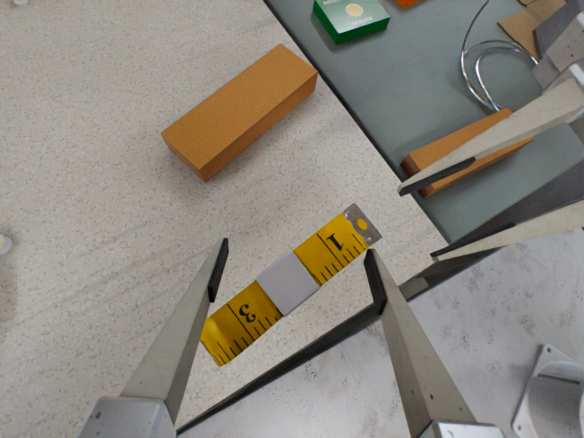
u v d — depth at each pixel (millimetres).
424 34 534
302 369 393
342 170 346
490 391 396
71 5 408
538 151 464
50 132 343
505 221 1280
